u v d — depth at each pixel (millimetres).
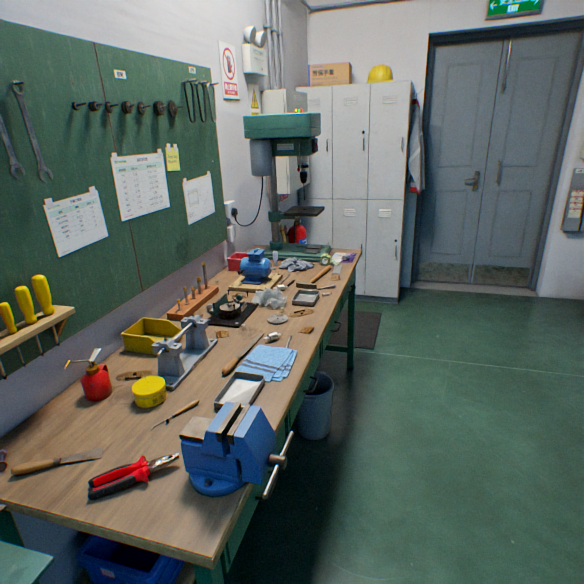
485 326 3237
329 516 1742
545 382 2538
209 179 1976
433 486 1860
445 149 3647
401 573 1512
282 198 2902
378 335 3177
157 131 1564
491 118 3456
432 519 1708
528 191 3581
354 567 1539
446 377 2631
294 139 2134
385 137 3161
